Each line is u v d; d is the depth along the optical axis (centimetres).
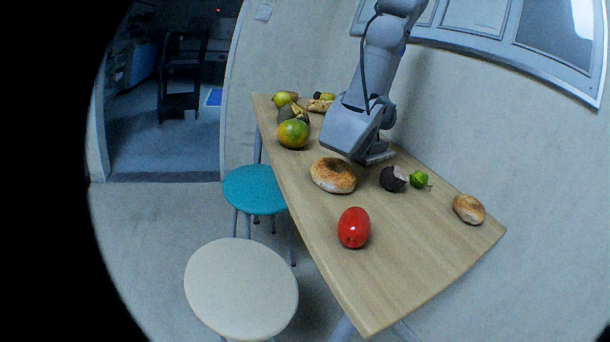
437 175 62.2
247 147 129.1
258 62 106.8
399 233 34.1
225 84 100.3
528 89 41.7
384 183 44.0
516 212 45.1
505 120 47.6
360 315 19.1
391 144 74.3
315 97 95.3
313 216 31.5
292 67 121.1
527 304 37.5
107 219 37.1
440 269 28.8
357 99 36.4
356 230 26.2
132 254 41.6
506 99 46.9
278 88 122.9
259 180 77.2
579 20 23.9
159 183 92.9
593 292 21.0
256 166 84.9
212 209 102.9
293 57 118.0
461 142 58.3
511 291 42.7
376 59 34.2
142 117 139.5
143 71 207.9
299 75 126.6
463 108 57.3
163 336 22.6
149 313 26.0
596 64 23.9
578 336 17.7
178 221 81.3
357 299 21.0
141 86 208.6
